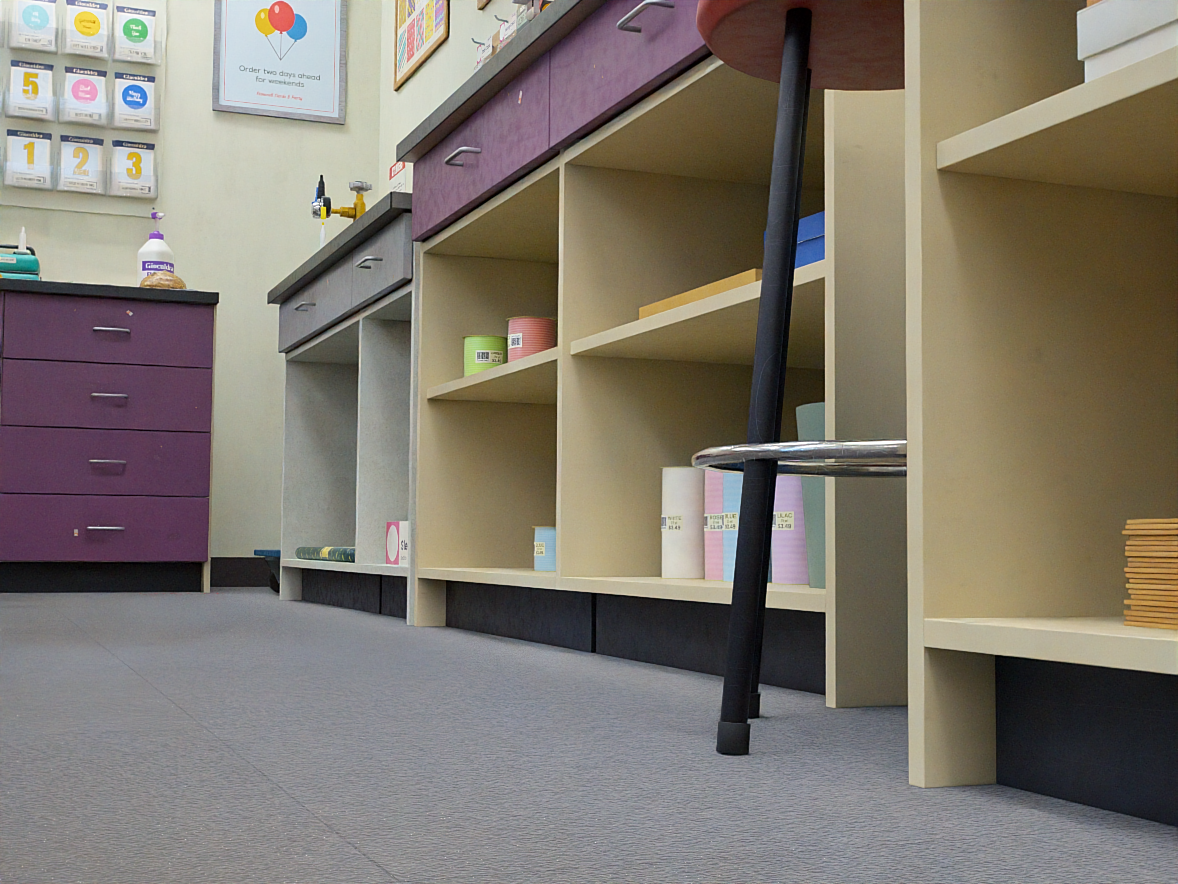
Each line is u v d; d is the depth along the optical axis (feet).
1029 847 2.605
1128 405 3.492
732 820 2.837
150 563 15.112
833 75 4.543
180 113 17.238
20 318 14.567
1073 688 3.076
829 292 4.933
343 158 17.903
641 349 6.957
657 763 3.568
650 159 7.129
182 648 7.248
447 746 3.835
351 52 18.015
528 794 3.111
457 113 8.421
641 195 7.357
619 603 6.891
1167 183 3.438
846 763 3.594
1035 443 3.390
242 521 17.224
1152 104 2.828
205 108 17.345
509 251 9.402
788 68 3.955
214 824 2.753
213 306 15.245
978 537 3.319
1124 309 3.504
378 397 10.915
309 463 13.517
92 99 16.758
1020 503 3.365
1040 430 3.397
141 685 5.381
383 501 10.884
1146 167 3.295
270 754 3.664
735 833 2.709
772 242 3.890
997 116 3.404
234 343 17.309
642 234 7.347
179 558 14.979
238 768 3.434
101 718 4.375
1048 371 3.414
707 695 5.193
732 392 7.476
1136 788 2.903
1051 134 3.039
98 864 2.405
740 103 6.213
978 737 3.289
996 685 3.306
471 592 8.914
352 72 18.005
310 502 13.499
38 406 14.580
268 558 15.040
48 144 16.595
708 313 5.860
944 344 3.316
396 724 4.290
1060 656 2.843
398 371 10.981
